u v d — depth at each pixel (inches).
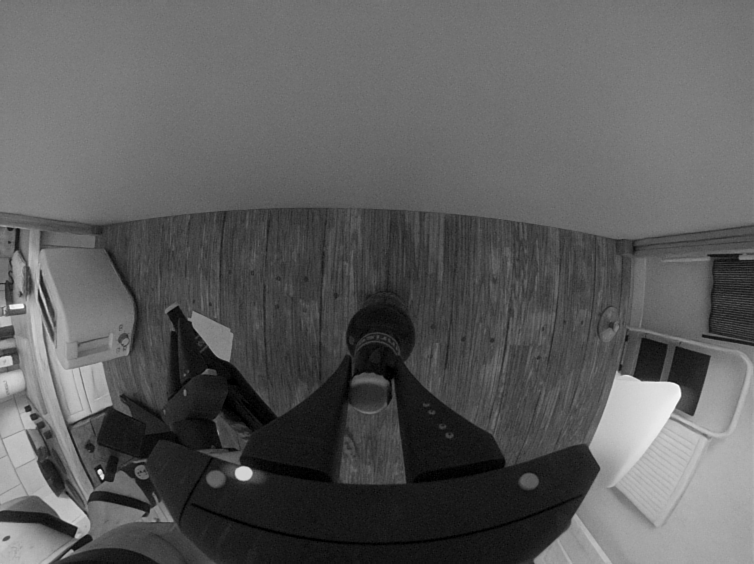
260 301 13.98
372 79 3.44
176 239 14.41
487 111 3.96
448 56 2.67
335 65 3.04
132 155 4.55
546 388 12.98
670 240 7.82
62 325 7.15
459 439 2.56
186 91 2.88
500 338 13.20
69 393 15.86
